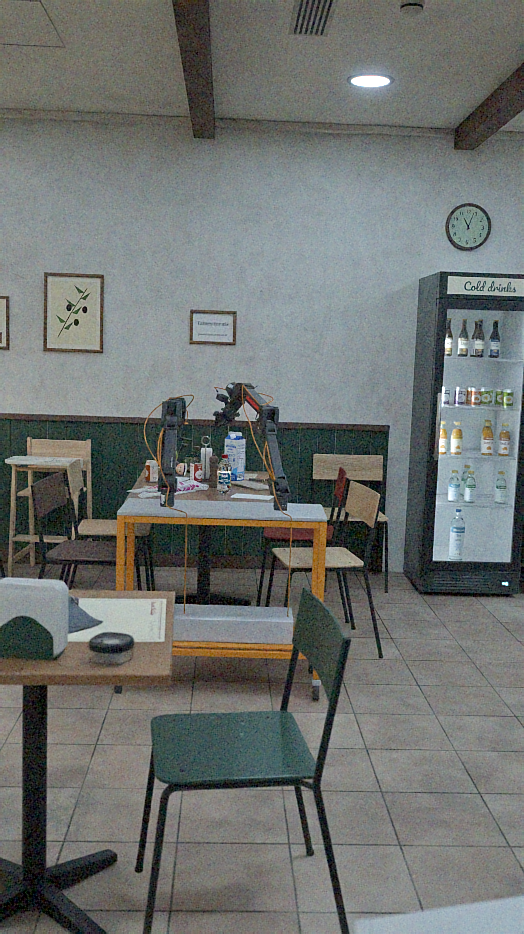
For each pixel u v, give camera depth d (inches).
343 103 210.08
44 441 230.70
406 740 138.66
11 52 181.72
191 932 91.55
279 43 170.64
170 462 155.68
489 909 45.50
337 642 86.84
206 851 106.29
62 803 116.19
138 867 101.47
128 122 226.90
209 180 230.78
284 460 239.93
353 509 185.73
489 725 145.45
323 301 235.61
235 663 169.87
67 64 188.14
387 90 198.57
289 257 233.90
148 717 143.87
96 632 90.49
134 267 232.71
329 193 232.31
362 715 147.61
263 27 162.50
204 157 230.04
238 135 229.70
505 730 143.73
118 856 104.63
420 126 228.77
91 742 134.20
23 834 94.04
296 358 237.15
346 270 234.86
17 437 236.50
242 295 234.62
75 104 219.33
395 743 137.46
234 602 207.56
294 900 97.45
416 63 179.58
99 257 232.07
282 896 98.07
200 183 230.78
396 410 239.84
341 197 232.55
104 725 140.31
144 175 230.02
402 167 232.22
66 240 231.24
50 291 232.47
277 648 152.63
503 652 181.69
